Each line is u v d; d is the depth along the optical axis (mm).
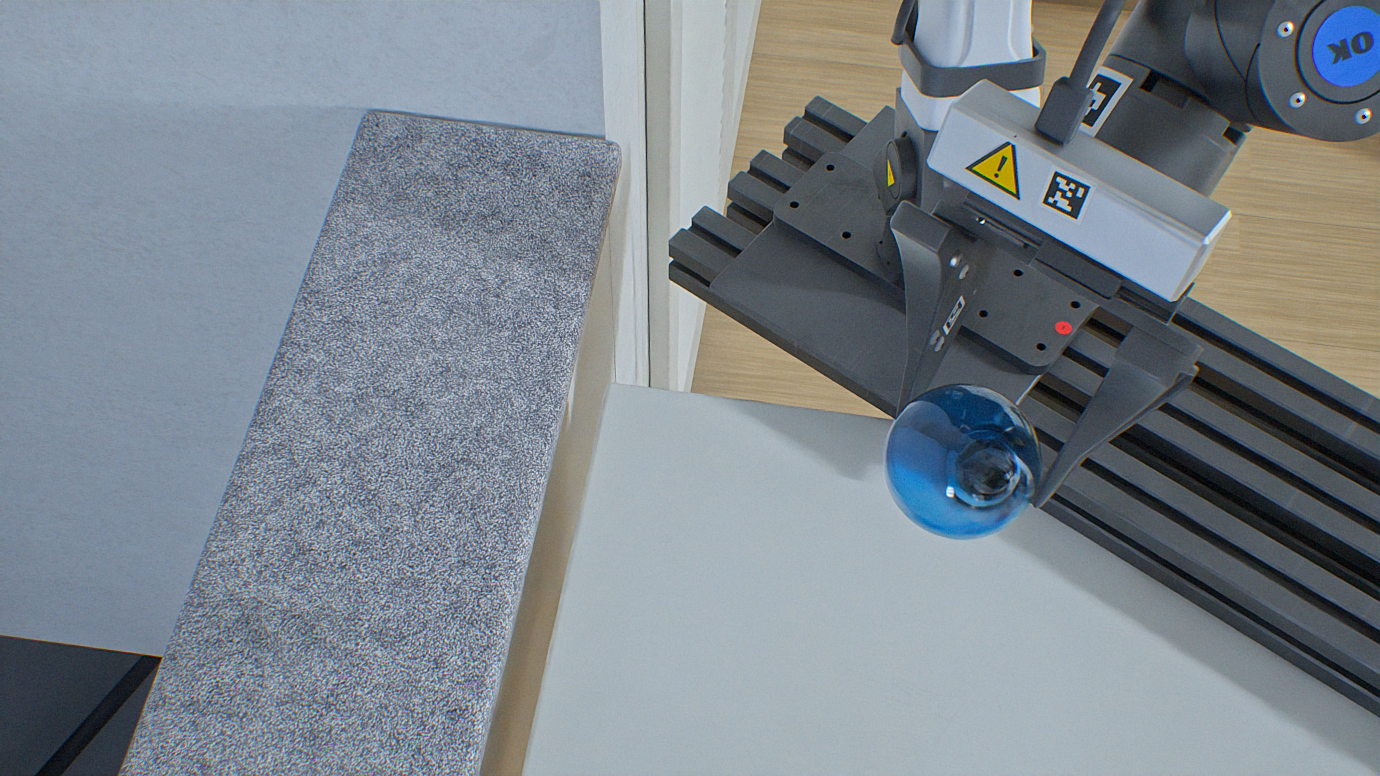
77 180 1182
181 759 812
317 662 842
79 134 1139
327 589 866
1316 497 937
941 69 846
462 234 1008
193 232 1212
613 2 1019
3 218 1233
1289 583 905
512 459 914
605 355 1201
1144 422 957
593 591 934
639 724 888
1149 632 924
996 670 909
